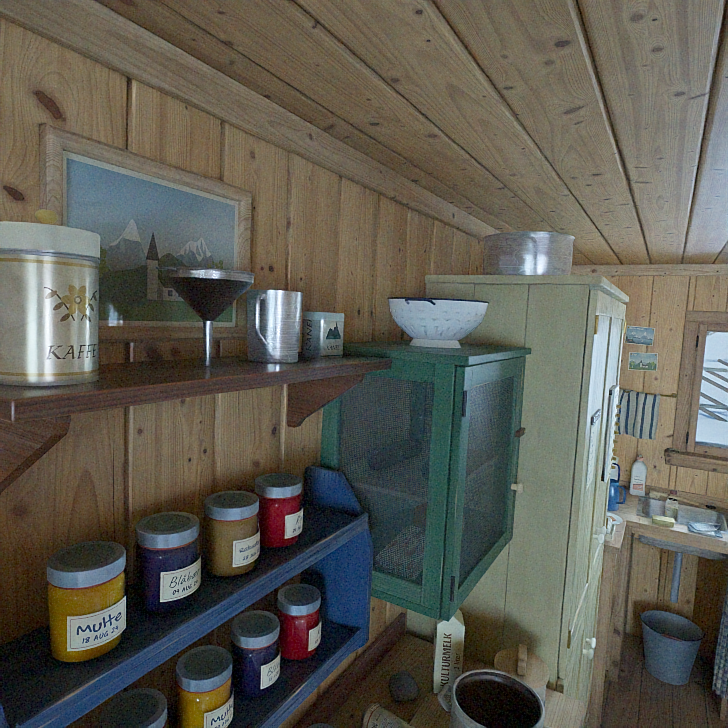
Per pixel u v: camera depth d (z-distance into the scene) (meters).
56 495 0.661
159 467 0.794
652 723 2.452
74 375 0.511
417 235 1.508
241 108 0.849
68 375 0.506
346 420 1.112
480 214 1.808
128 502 0.756
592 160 1.159
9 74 0.575
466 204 1.661
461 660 1.364
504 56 0.722
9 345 0.486
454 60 0.740
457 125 0.987
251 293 0.805
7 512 0.612
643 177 1.272
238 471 0.946
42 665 0.582
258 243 0.940
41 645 0.616
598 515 1.992
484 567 1.199
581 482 1.386
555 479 1.415
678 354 2.957
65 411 0.457
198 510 0.870
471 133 1.026
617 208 1.618
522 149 1.107
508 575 1.495
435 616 1.019
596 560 2.015
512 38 0.676
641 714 2.505
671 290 2.958
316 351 0.930
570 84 0.797
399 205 1.396
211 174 0.835
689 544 2.523
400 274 1.435
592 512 1.778
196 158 0.805
